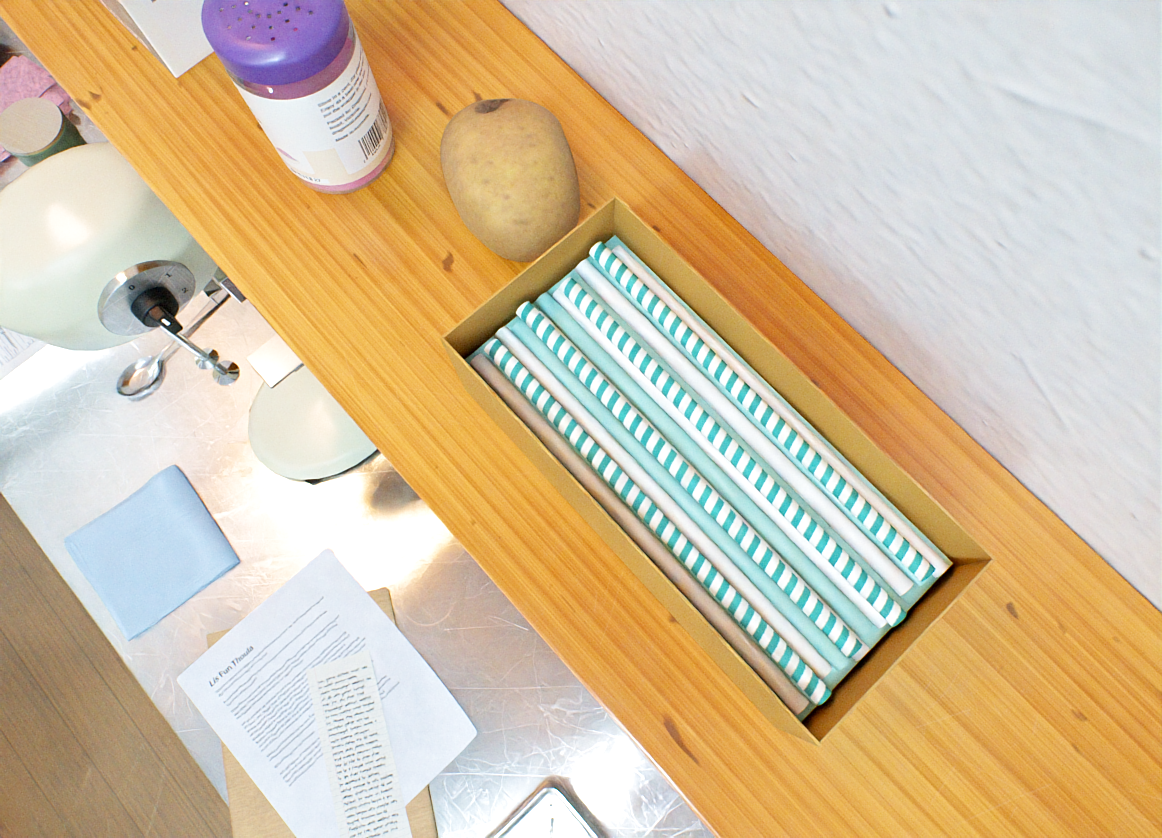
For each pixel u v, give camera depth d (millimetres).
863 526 352
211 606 972
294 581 978
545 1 450
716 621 340
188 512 992
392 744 925
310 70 360
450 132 410
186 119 466
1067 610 389
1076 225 274
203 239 444
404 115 466
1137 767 370
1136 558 377
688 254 442
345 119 398
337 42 362
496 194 391
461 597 975
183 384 1050
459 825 905
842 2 287
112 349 1063
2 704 1805
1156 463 323
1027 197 282
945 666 382
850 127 328
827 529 351
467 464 409
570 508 403
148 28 438
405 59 477
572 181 406
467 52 478
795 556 347
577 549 397
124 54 478
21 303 534
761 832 362
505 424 381
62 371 1055
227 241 444
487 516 402
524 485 406
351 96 390
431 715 935
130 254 543
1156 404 302
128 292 553
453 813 909
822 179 366
